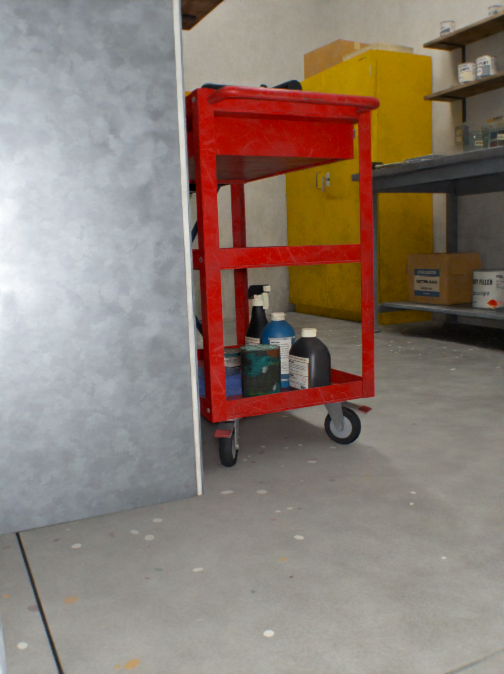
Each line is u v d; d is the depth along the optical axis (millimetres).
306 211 4665
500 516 1233
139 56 1241
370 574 1039
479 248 3843
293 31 4843
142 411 1324
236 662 829
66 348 1244
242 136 1511
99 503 1307
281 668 813
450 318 4015
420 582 1007
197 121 1402
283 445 1731
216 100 1370
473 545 1121
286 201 4908
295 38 4857
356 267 4180
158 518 1290
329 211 4398
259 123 1526
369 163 1595
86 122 1212
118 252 1267
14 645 877
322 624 906
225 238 4796
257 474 1519
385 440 1739
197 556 1124
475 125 3771
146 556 1130
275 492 1404
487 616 906
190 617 936
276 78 4827
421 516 1251
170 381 1343
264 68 4776
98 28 1202
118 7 1213
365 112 1547
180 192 1307
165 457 1357
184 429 1369
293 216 4838
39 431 1239
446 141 3997
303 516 1274
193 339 1356
